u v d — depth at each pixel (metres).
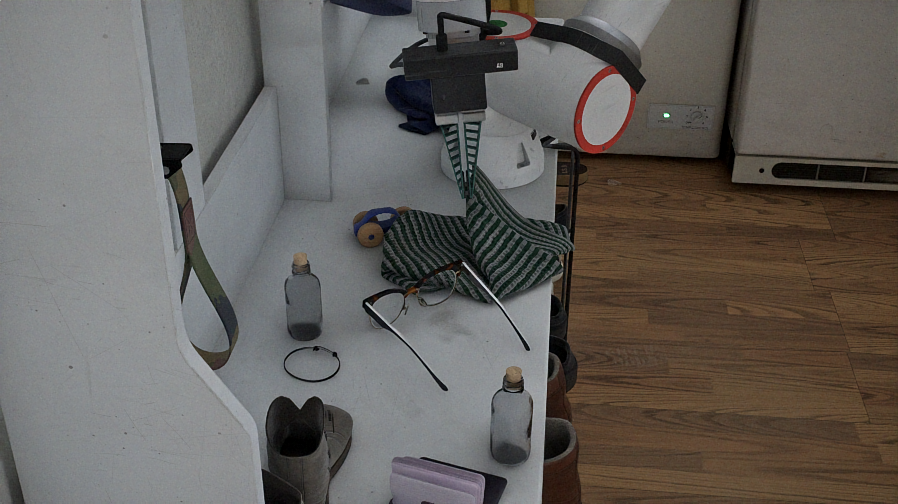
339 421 1.106
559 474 1.180
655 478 1.829
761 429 1.934
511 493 1.065
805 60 2.483
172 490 0.823
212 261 1.234
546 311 1.326
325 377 1.215
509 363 1.239
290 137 1.508
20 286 0.744
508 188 1.588
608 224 2.536
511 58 1.238
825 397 2.010
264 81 1.471
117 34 0.647
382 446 1.121
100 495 0.833
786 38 2.463
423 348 1.262
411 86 1.814
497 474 1.087
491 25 1.238
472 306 1.334
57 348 0.767
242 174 1.335
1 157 0.696
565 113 1.417
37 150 0.691
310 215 1.519
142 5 0.992
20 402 0.795
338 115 1.796
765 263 2.397
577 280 2.336
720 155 2.838
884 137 2.555
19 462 0.825
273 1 1.415
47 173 0.698
